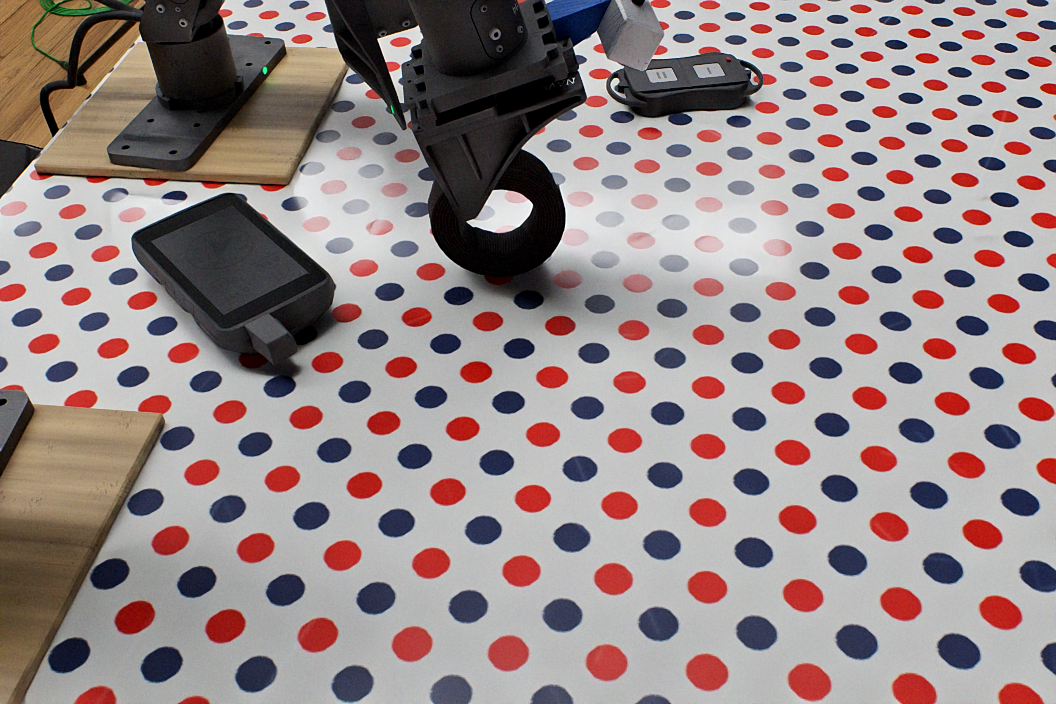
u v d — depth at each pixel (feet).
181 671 1.613
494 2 1.826
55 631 1.661
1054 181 2.498
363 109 2.842
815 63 2.953
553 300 2.232
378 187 2.565
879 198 2.469
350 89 2.924
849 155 2.606
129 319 2.228
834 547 1.746
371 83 2.364
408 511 1.828
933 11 3.167
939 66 2.920
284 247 2.237
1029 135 2.648
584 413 1.987
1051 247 2.314
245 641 1.648
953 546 1.740
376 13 2.344
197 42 2.625
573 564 1.736
